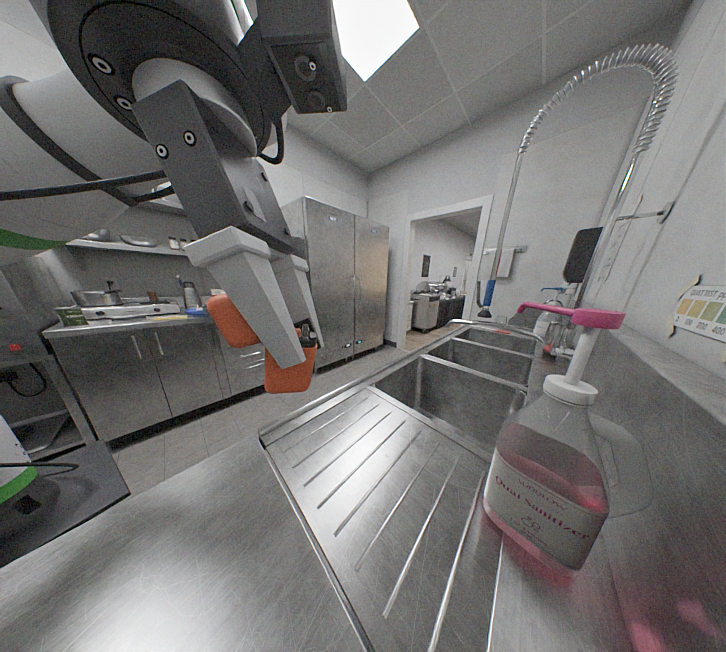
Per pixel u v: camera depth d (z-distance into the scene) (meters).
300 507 0.307
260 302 0.124
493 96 1.849
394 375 0.748
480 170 2.156
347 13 1.319
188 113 0.109
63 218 0.257
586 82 1.615
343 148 2.596
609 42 1.486
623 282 0.674
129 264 1.622
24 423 1.397
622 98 1.523
